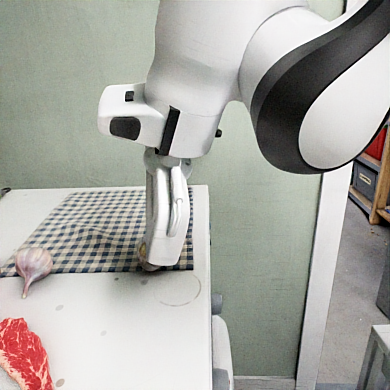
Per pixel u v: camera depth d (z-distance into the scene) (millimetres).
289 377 1216
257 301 1085
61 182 948
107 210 667
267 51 220
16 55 812
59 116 869
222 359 563
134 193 751
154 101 269
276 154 216
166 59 247
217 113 278
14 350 325
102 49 795
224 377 352
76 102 851
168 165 334
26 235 581
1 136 901
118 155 904
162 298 403
